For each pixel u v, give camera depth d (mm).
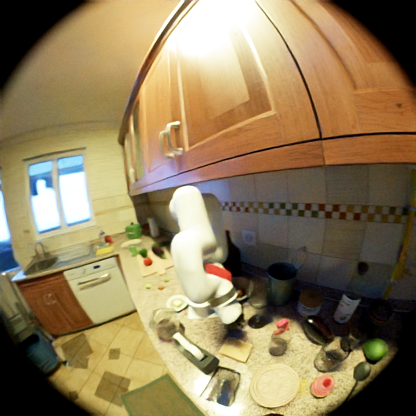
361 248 286
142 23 320
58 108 699
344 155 124
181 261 269
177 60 337
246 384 168
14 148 553
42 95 419
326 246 393
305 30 76
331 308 320
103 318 982
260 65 167
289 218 500
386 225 211
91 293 950
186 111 366
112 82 777
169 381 515
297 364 182
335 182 341
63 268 781
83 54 349
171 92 399
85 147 1305
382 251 220
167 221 1496
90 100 868
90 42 289
